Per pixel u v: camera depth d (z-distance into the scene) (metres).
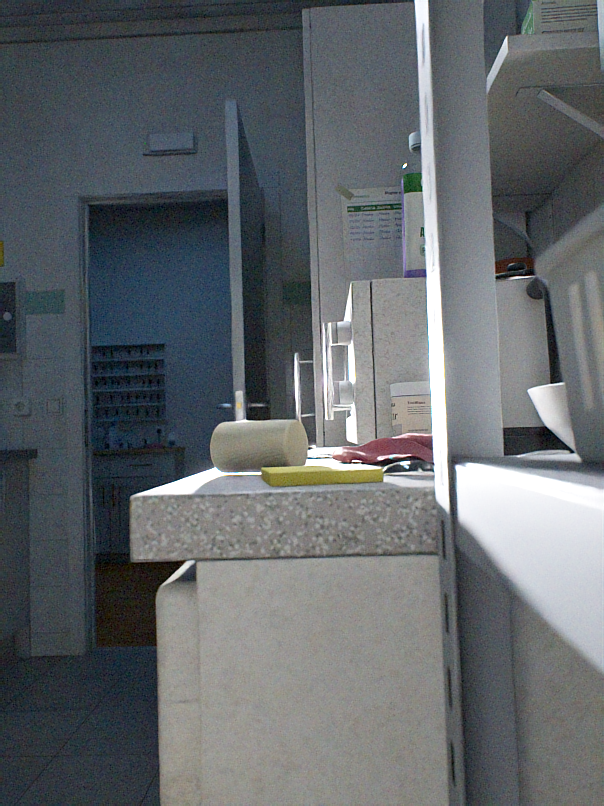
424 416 0.919
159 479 5.083
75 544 2.958
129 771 1.903
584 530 0.165
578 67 0.910
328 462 0.740
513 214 1.548
